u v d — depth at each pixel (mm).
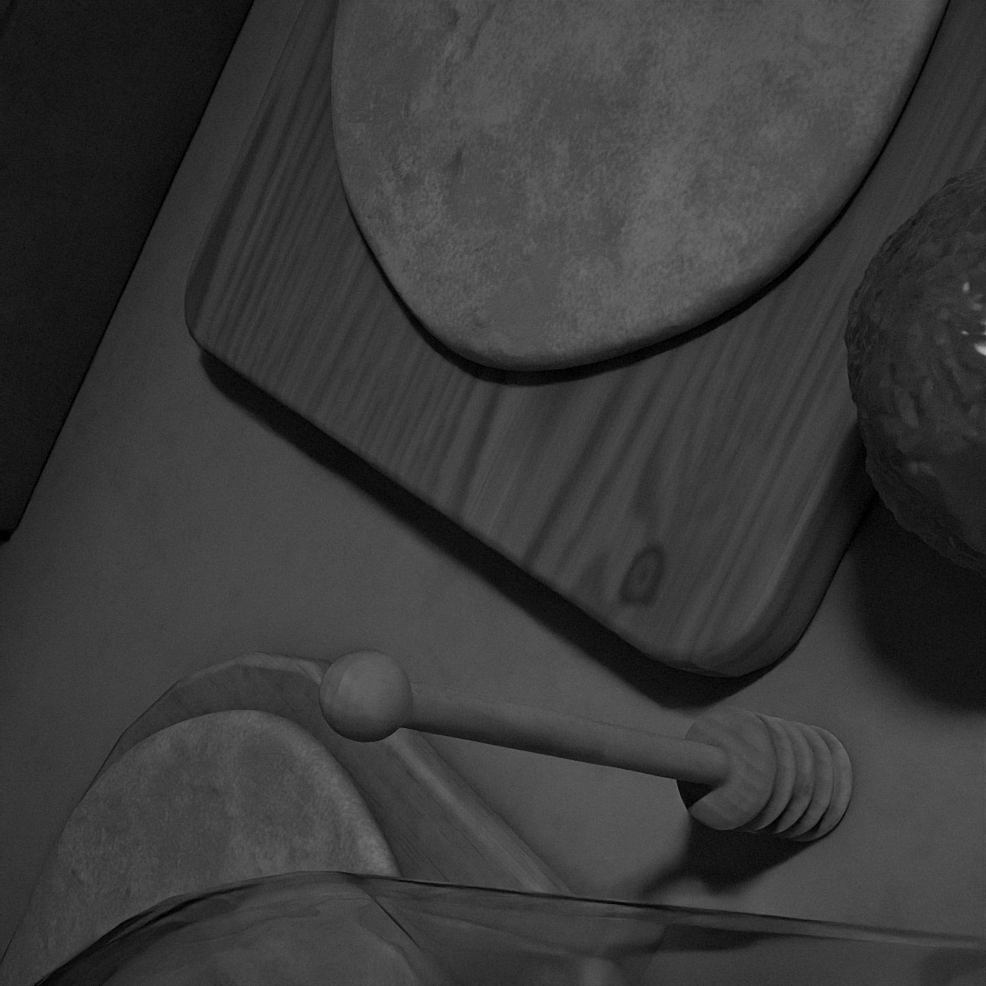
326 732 382
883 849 291
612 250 332
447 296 363
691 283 316
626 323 325
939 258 233
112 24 472
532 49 364
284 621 419
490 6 377
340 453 419
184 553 456
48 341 500
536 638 359
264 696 400
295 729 380
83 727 471
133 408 490
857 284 299
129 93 483
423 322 369
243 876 379
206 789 395
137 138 490
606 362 337
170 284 492
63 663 485
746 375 312
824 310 303
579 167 345
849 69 301
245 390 453
